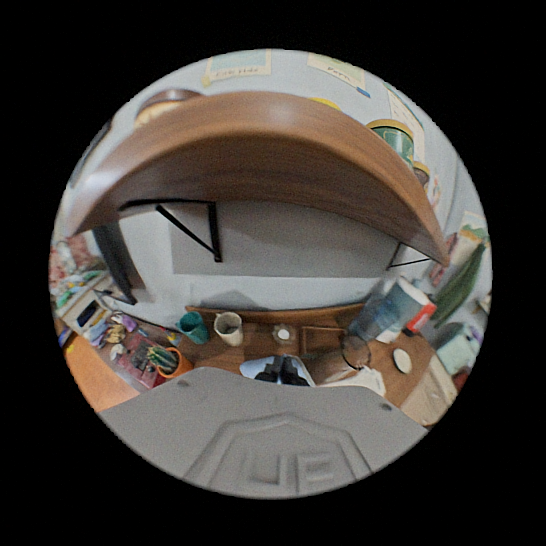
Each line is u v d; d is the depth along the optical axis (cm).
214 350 27.0
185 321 26.7
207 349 26.7
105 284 13.2
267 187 7.4
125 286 17.2
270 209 20.9
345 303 42.7
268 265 28.7
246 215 21.2
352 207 8.2
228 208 19.9
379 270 33.3
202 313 33.5
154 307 37.0
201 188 6.1
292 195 10.1
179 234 21.2
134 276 25.7
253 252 26.3
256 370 13.7
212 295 33.5
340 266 30.6
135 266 23.4
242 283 31.4
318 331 32.8
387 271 34.3
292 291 34.8
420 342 19.3
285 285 33.0
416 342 20.5
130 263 22.3
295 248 26.4
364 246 26.8
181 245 22.9
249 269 28.9
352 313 42.7
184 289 31.3
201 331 25.7
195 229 21.3
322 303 40.2
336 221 22.7
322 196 7.6
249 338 32.6
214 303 35.8
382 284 39.1
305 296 36.7
